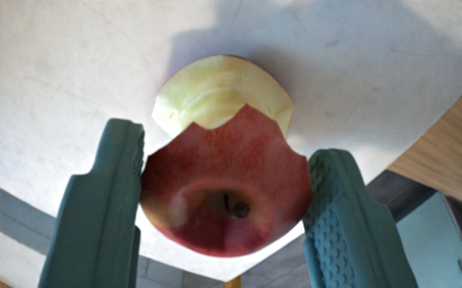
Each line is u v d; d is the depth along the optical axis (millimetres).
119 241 54
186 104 112
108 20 114
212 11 113
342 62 125
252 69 120
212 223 96
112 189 62
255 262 243
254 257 237
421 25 108
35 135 156
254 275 1868
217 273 258
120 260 51
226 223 96
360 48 120
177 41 121
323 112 144
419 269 1083
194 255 236
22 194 196
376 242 66
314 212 95
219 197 95
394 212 1427
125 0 108
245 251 93
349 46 120
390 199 1352
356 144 156
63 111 145
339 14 111
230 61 117
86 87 136
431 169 407
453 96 131
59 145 161
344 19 112
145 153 164
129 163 69
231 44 122
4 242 262
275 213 84
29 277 328
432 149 379
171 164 78
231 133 76
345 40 118
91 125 151
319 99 139
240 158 76
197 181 79
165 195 83
